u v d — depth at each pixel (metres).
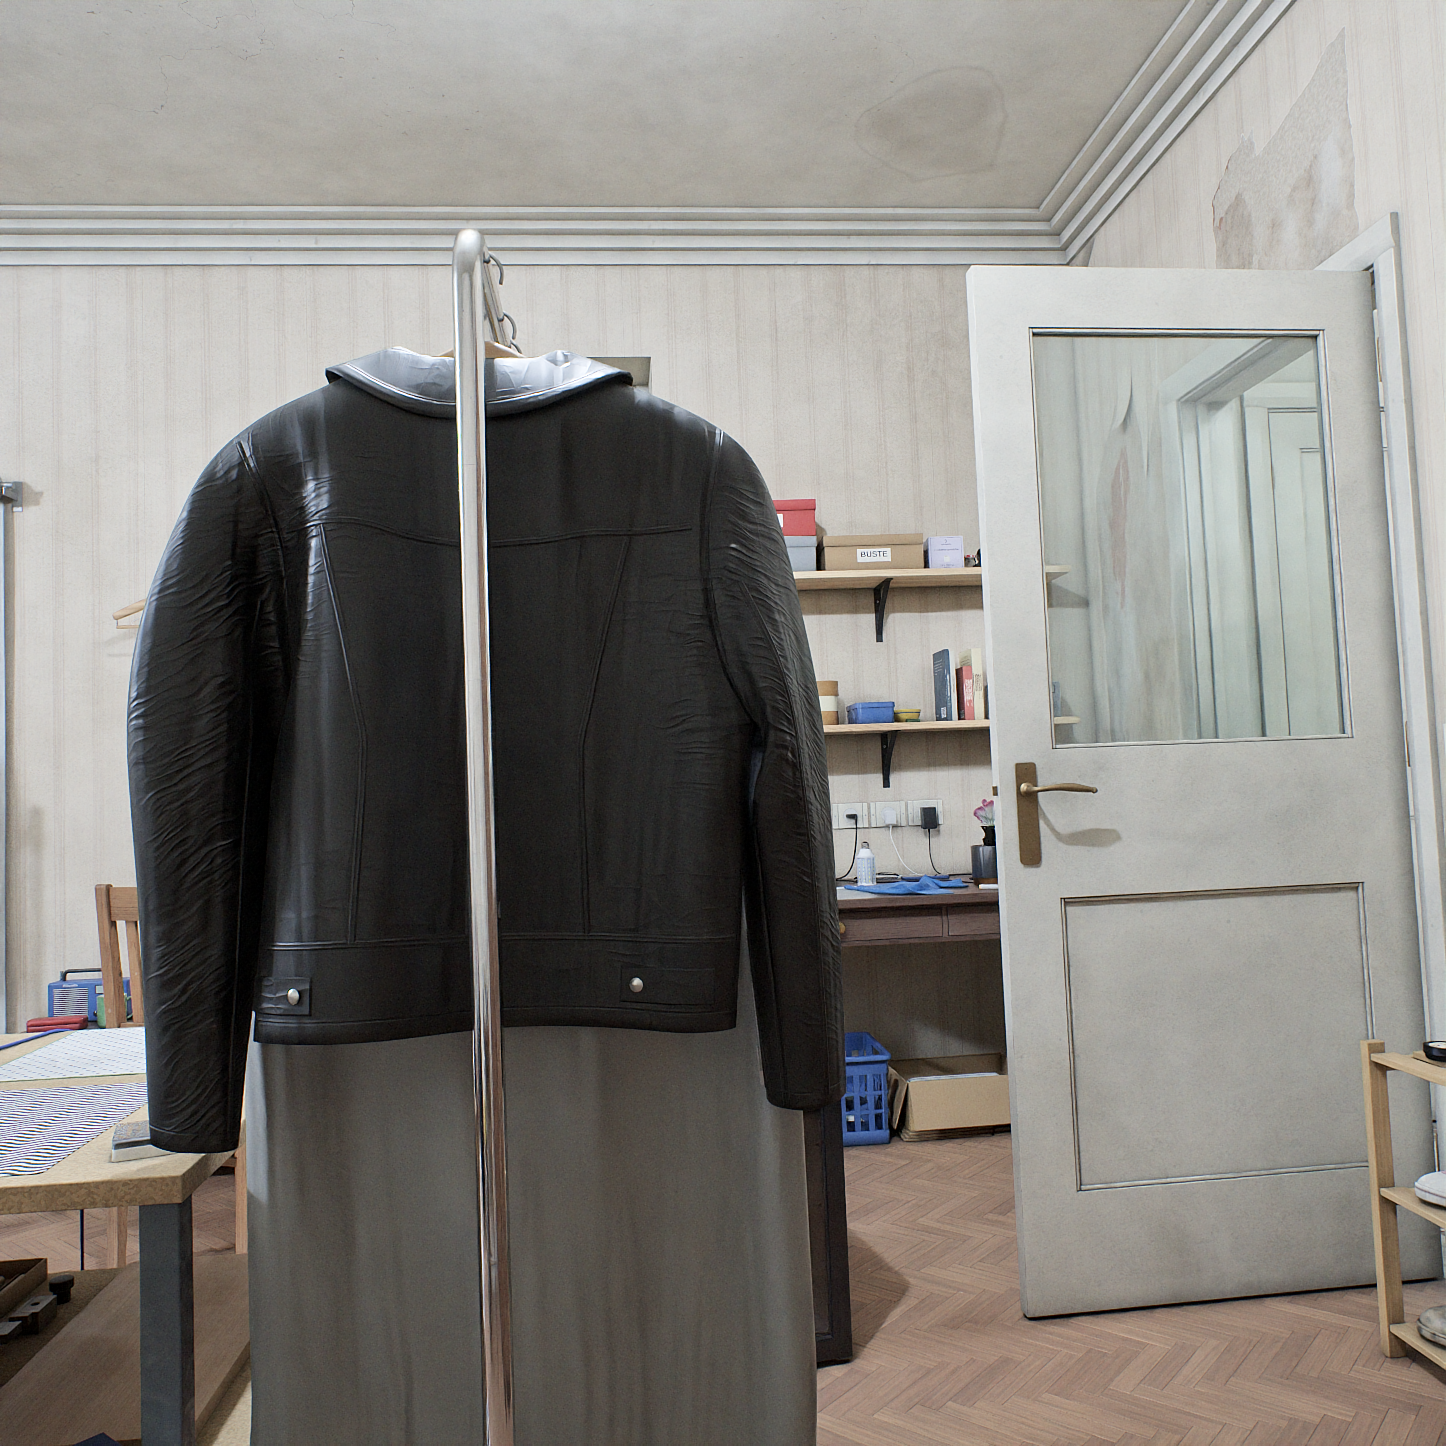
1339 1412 1.969
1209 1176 2.404
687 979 0.978
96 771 3.853
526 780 1.006
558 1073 1.093
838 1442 1.939
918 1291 2.495
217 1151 0.958
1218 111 3.190
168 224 3.885
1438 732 2.419
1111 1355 2.191
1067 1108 2.373
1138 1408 2.006
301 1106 1.088
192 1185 1.081
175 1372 1.052
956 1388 2.095
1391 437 2.505
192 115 3.332
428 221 3.960
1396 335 2.477
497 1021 0.915
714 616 1.011
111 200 3.782
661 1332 1.104
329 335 4.005
